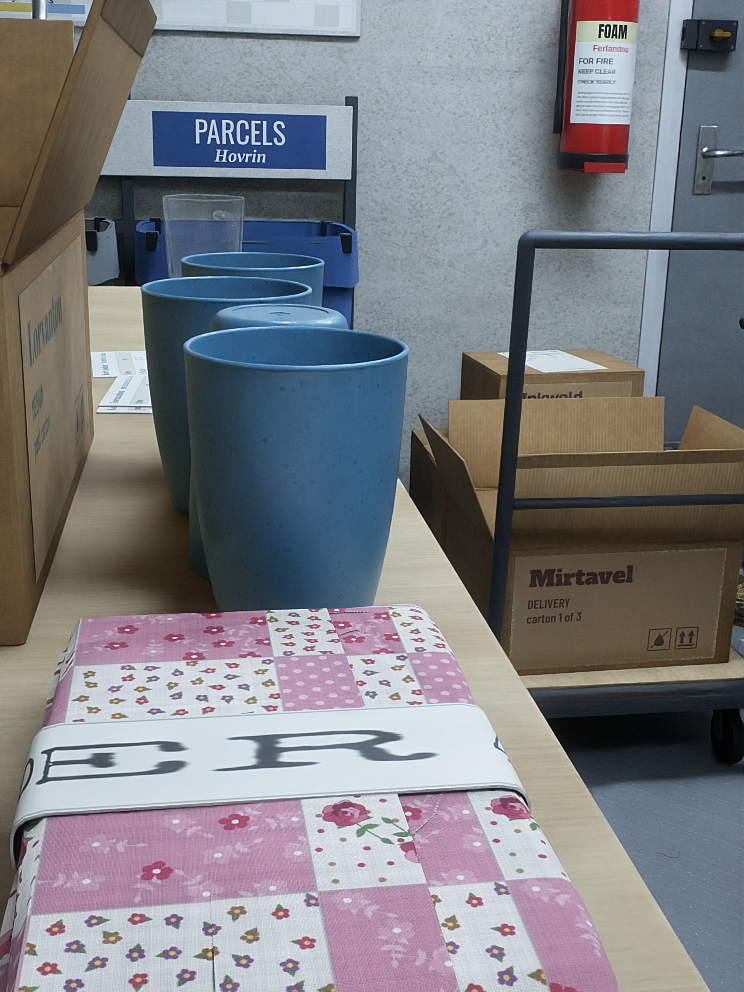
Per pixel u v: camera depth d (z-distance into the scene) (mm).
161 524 610
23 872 273
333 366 422
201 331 572
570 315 2823
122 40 530
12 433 445
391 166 2660
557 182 2727
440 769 311
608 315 2837
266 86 2571
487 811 296
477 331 2800
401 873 269
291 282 632
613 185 2748
